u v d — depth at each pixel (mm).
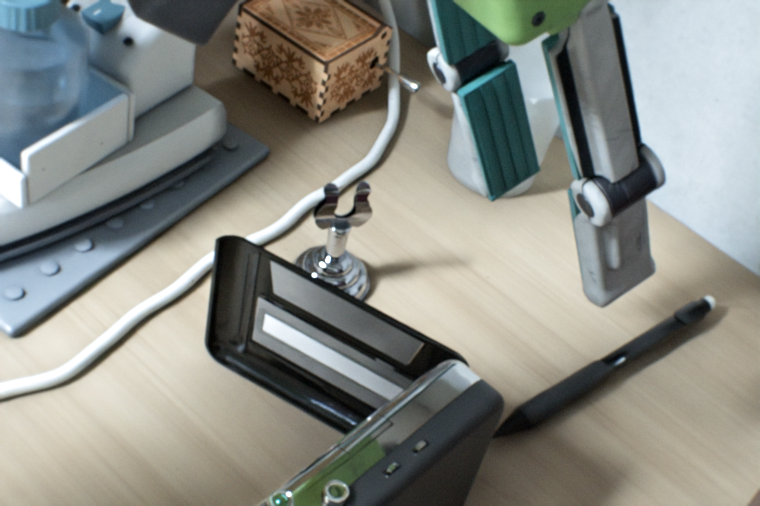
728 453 514
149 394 480
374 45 617
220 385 489
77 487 444
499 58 423
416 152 617
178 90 550
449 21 398
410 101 647
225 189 571
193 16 299
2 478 441
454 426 394
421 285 551
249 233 554
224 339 494
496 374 521
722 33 566
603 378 520
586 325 553
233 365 495
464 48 412
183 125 541
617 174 359
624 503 486
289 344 476
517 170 456
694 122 600
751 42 558
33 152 471
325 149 606
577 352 540
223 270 463
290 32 603
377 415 393
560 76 334
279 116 617
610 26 325
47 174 486
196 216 555
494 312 547
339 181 582
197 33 303
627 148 355
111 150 516
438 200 594
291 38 599
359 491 369
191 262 534
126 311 507
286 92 622
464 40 408
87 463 452
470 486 447
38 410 465
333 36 607
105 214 527
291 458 471
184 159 550
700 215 624
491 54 420
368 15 626
